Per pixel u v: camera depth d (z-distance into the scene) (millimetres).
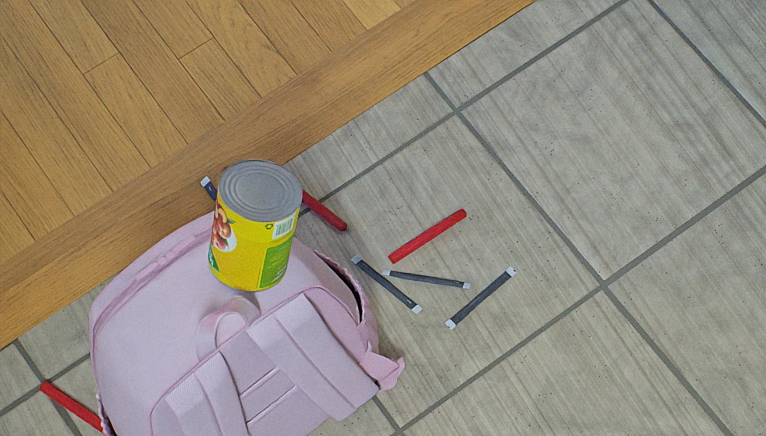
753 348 1669
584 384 1654
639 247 1721
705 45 1832
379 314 1691
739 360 1663
